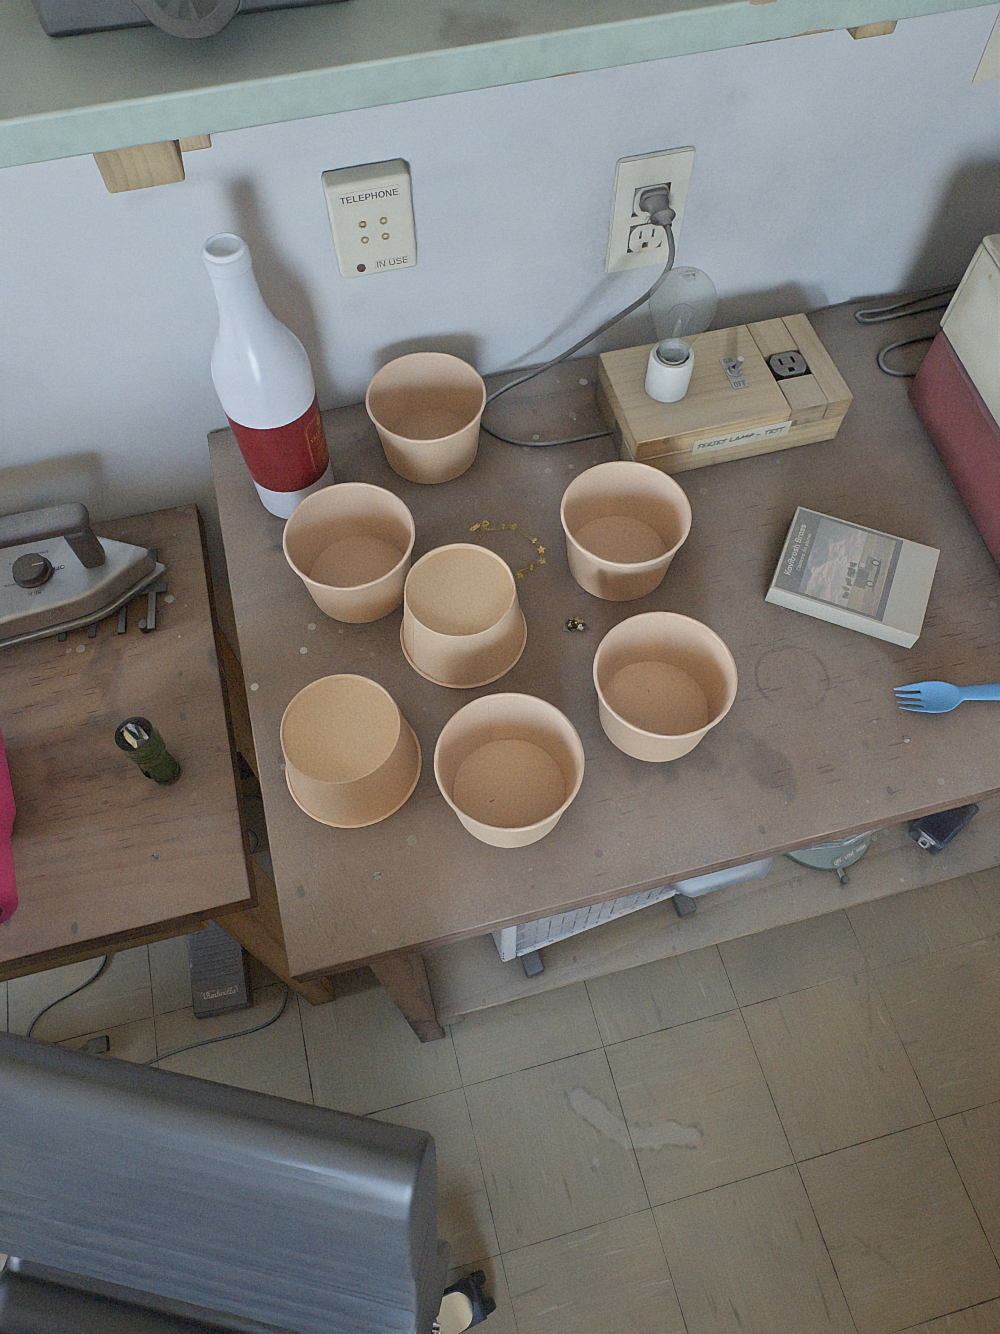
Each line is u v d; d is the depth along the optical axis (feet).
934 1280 4.421
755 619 2.840
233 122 1.295
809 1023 4.958
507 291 3.049
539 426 3.205
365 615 2.801
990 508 2.853
